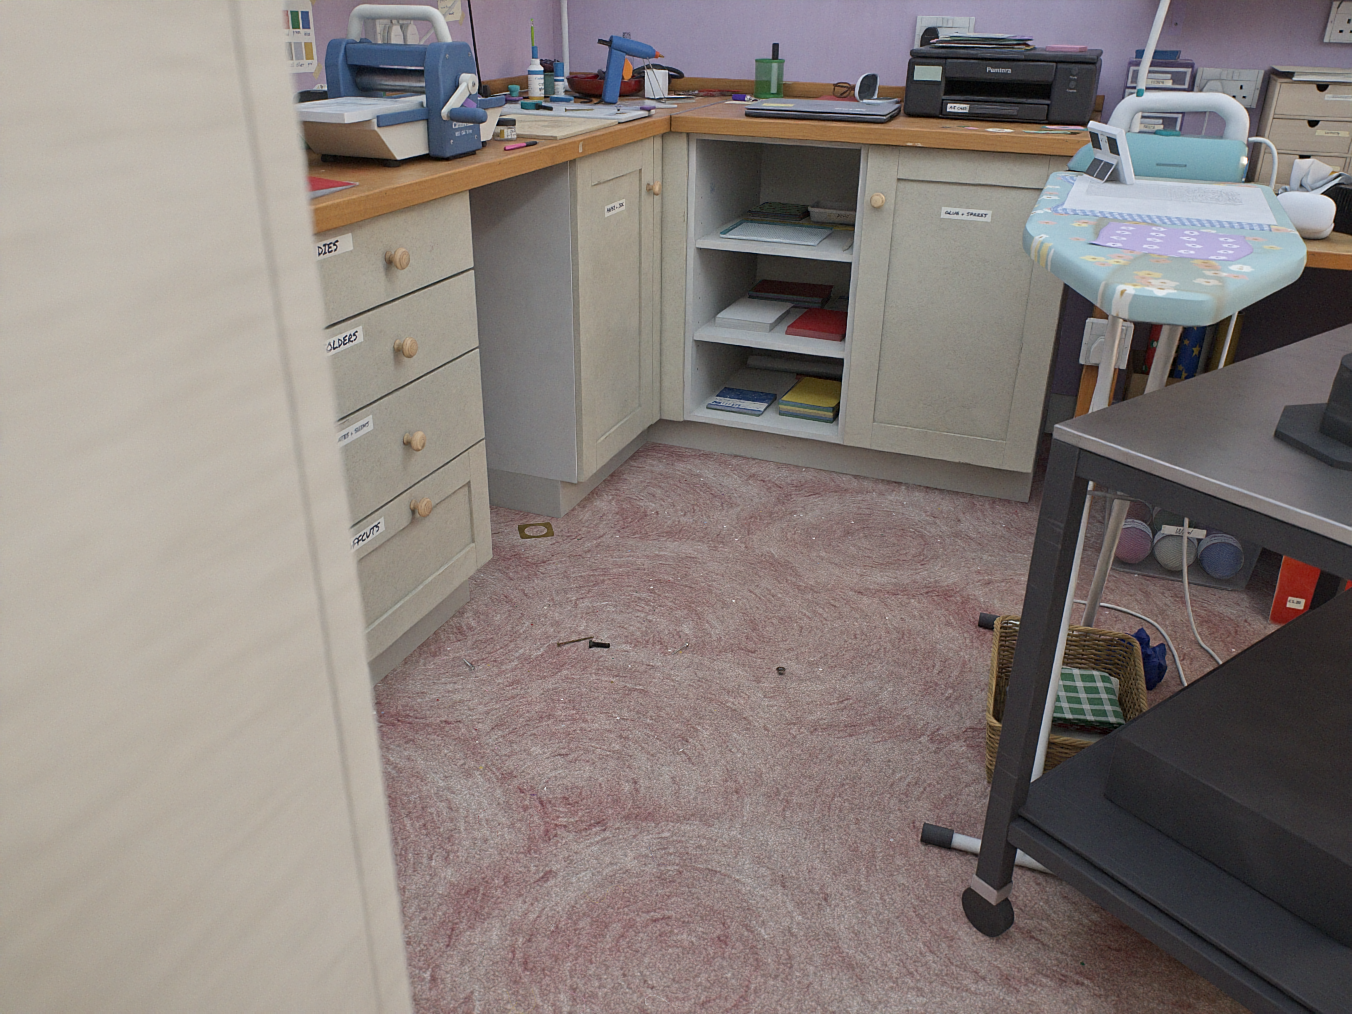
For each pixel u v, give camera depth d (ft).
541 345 7.995
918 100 8.406
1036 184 7.766
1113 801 4.567
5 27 0.628
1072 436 3.805
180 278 0.780
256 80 0.825
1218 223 4.750
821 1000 4.520
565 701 6.380
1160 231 4.573
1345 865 3.824
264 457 0.894
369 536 5.827
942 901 5.020
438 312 6.083
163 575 0.813
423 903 4.967
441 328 6.139
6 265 0.654
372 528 5.841
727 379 10.453
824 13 9.637
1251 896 4.109
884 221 8.259
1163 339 4.358
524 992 4.536
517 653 6.830
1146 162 6.028
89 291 0.711
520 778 5.757
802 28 9.754
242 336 0.847
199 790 0.889
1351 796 4.131
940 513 8.738
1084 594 7.594
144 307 0.755
